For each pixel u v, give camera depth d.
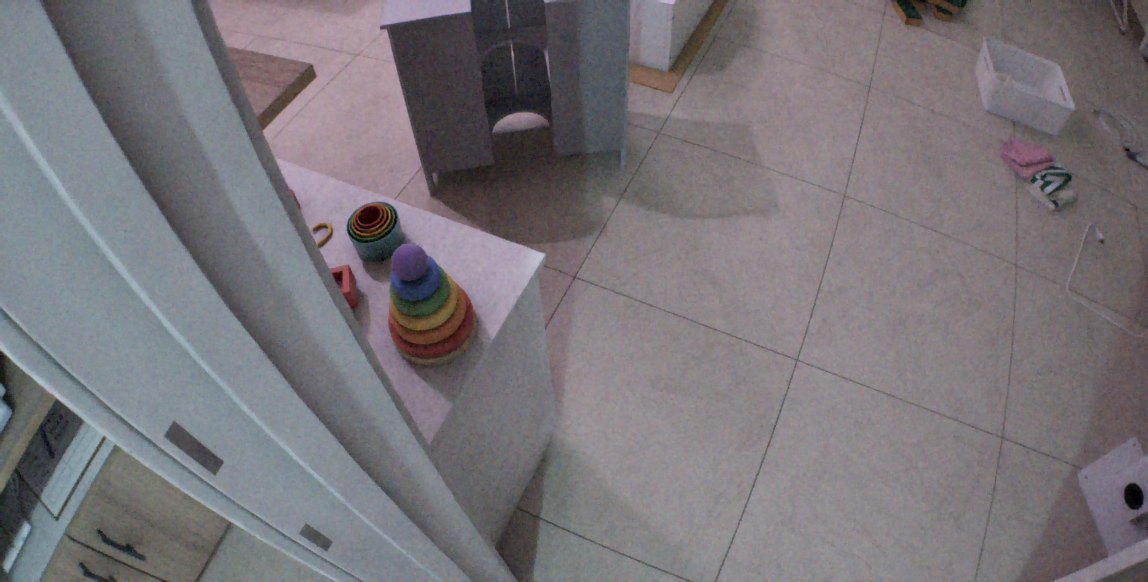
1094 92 2.283
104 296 0.196
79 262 0.181
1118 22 2.699
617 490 1.425
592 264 1.764
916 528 1.336
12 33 0.118
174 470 0.267
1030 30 2.529
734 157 1.980
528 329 1.054
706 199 1.885
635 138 2.029
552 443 1.490
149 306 0.215
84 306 0.188
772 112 2.100
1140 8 2.579
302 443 0.335
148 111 0.190
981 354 1.581
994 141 2.052
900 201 1.882
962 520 1.335
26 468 0.902
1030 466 1.393
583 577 1.317
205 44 0.203
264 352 0.300
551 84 1.647
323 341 0.347
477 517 1.146
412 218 1.051
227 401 0.283
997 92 2.053
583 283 1.731
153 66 0.184
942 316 1.651
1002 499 1.353
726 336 1.635
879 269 1.741
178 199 0.219
